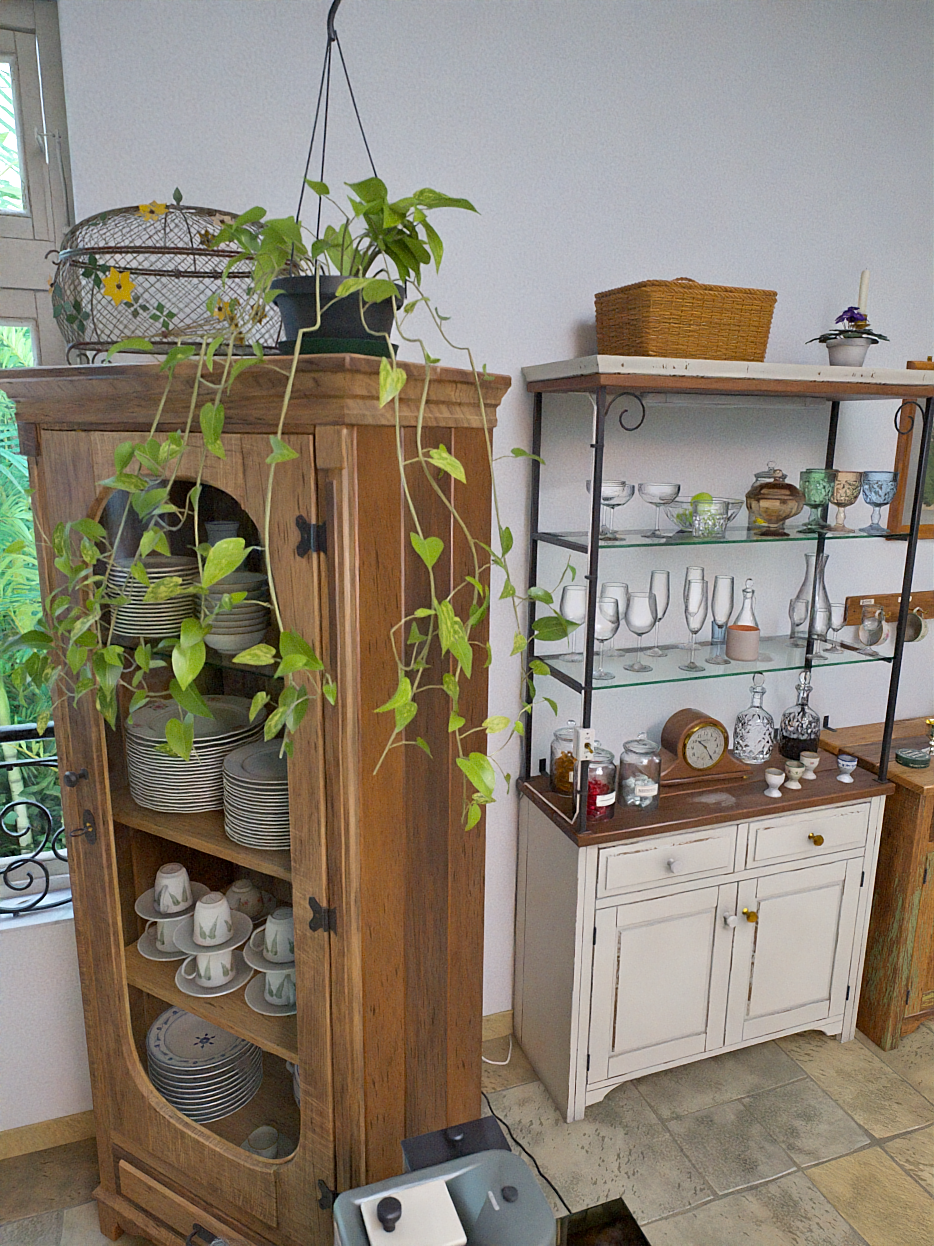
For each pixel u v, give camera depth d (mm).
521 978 2369
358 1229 1021
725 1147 2080
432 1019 1544
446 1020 1594
